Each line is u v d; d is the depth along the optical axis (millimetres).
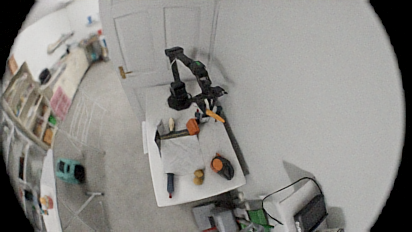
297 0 220
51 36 1029
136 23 729
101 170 1363
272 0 321
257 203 752
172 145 839
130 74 1100
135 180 1385
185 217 1191
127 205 1168
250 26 526
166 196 646
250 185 845
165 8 710
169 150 816
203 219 1137
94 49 2849
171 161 777
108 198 1158
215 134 917
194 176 736
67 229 540
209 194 675
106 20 593
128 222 1030
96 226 842
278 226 494
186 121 962
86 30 2184
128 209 1139
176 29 883
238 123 913
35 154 792
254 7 437
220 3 700
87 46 2460
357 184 128
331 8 123
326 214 190
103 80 2456
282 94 468
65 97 1043
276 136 546
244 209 977
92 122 1788
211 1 728
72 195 980
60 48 1578
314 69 289
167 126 924
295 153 432
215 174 752
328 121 272
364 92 127
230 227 681
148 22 764
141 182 1384
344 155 205
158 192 654
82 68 2376
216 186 707
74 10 1370
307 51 291
